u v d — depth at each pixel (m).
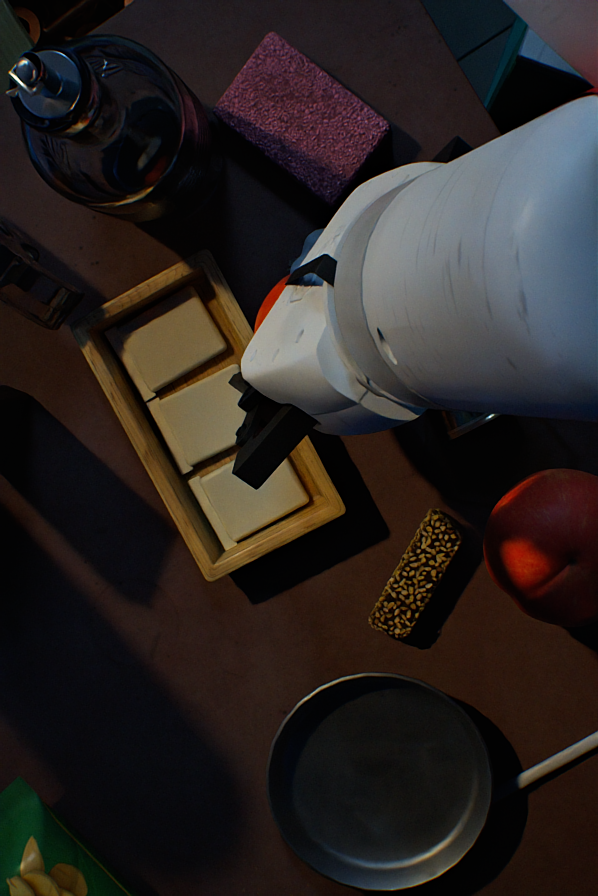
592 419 0.253
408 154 0.615
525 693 0.646
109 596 0.659
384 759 0.649
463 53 1.469
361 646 0.650
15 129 0.631
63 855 0.629
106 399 0.645
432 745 0.646
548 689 0.644
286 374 0.390
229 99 0.598
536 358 0.236
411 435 0.633
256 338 0.446
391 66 0.610
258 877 0.673
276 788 0.647
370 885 0.644
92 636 0.663
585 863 0.655
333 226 0.445
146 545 0.654
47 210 0.635
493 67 1.468
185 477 0.639
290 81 0.594
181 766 0.668
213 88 0.619
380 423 0.381
